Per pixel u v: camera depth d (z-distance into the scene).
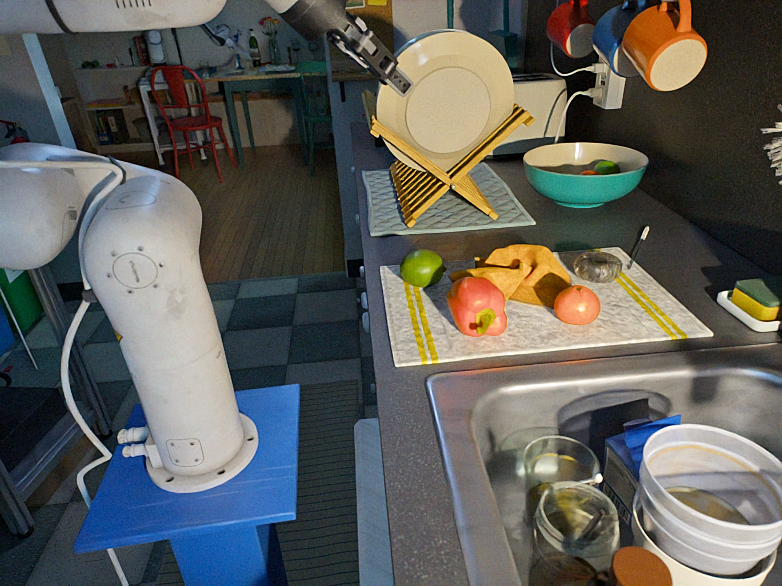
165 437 0.595
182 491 0.611
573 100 1.577
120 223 0.481
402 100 1.019
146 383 0.561
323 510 1.638
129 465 0.654
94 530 0.578
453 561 0.476
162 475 0.624
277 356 2.347
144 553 1.557
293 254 3.245
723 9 0.944
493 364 0.713
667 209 1.139
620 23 0.857
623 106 1.298
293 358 2.328
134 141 5.595
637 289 0.854
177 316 0.530
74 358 1.791
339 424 1.950
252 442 0.661
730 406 0.707
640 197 1.207
